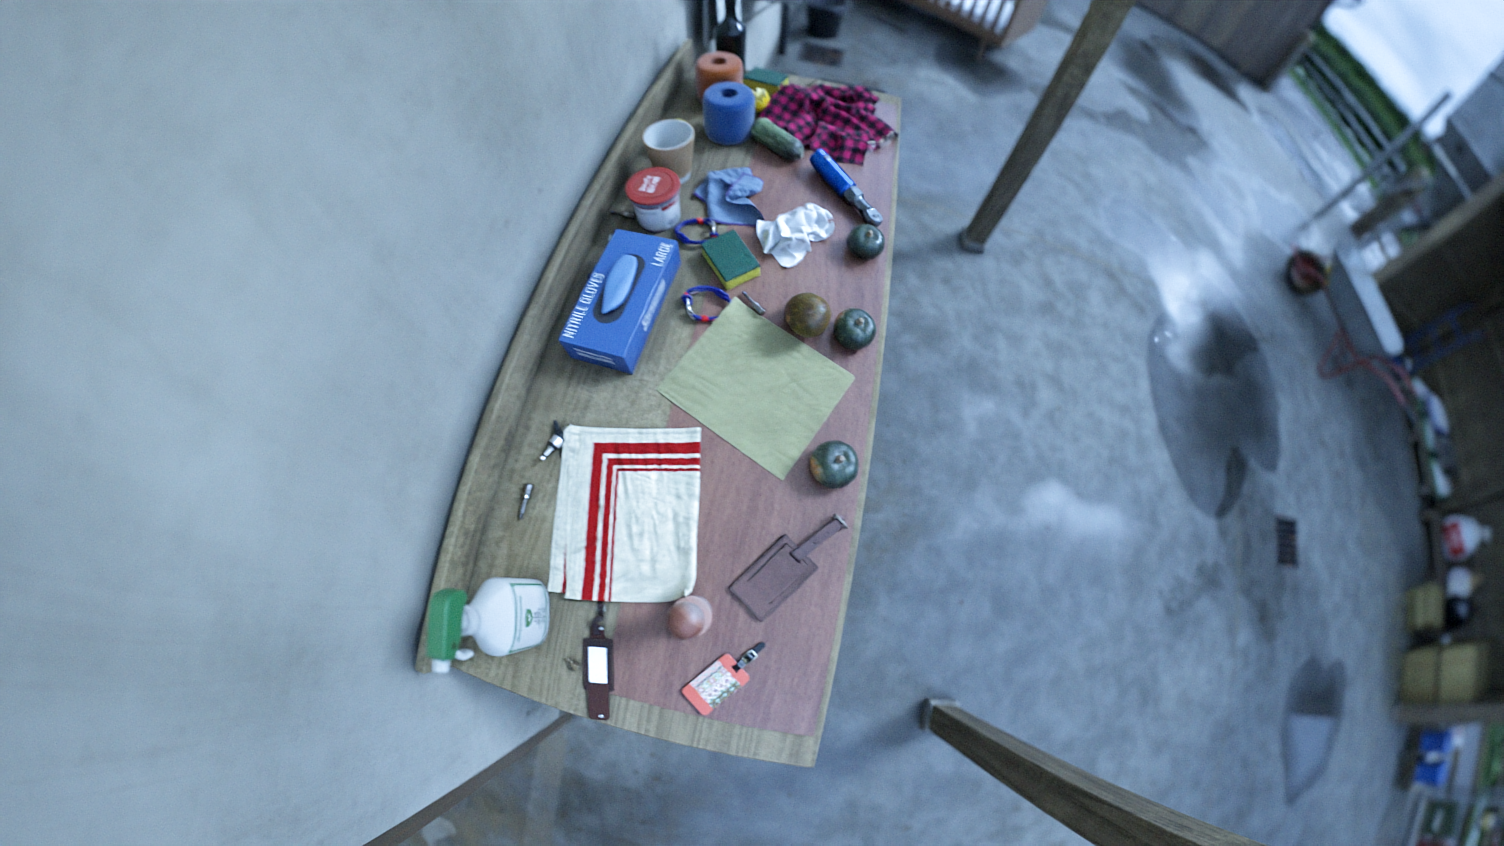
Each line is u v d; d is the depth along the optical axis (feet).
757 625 2.109
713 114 2.897
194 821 0.422
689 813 3.965
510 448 2.330
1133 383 6.016
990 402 5.750
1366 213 8.870
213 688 0.667
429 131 1.324
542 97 1.940
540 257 2.435
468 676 2.262
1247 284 7.195
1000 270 6.512
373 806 1.302
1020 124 8.000
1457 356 5.205
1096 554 5.122
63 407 0.289
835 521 2.240
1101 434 5.694
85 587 0.317
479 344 2.062
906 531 5.151
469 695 2.269
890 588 4.927
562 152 2.315
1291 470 5.705
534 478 2.285
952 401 5.723
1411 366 7.324
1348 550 5.176
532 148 2.025
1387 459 6.032
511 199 2.001
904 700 4.504
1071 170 7.625
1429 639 4.225
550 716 3.636
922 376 5.816
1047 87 4.044
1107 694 4.497
